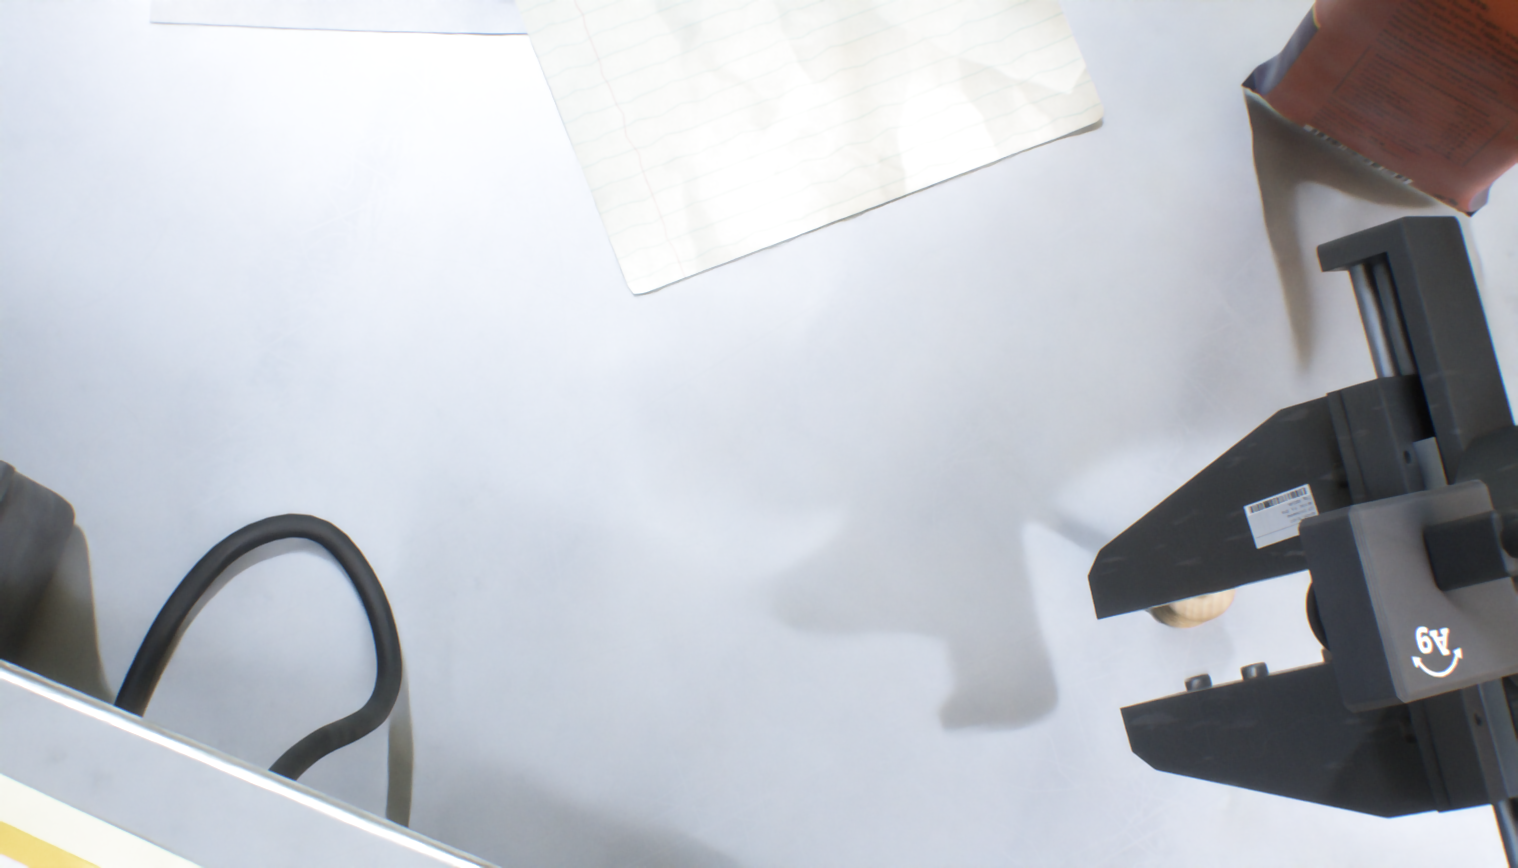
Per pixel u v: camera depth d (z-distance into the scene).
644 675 0.755
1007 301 0.774
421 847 0.481
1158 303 0.775
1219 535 0.574
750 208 0.777
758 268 0.775
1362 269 0.555
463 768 0.751
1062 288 0.775
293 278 0.774
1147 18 0.789
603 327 0.772
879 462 0.766
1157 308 0.774
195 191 0.778
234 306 0.772
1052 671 0.757
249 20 0.786
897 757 0.752
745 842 0.748
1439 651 0.475
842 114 0.782
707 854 0.747
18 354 0.770
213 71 0.784
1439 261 0.550
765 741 0.753
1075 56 0.782
